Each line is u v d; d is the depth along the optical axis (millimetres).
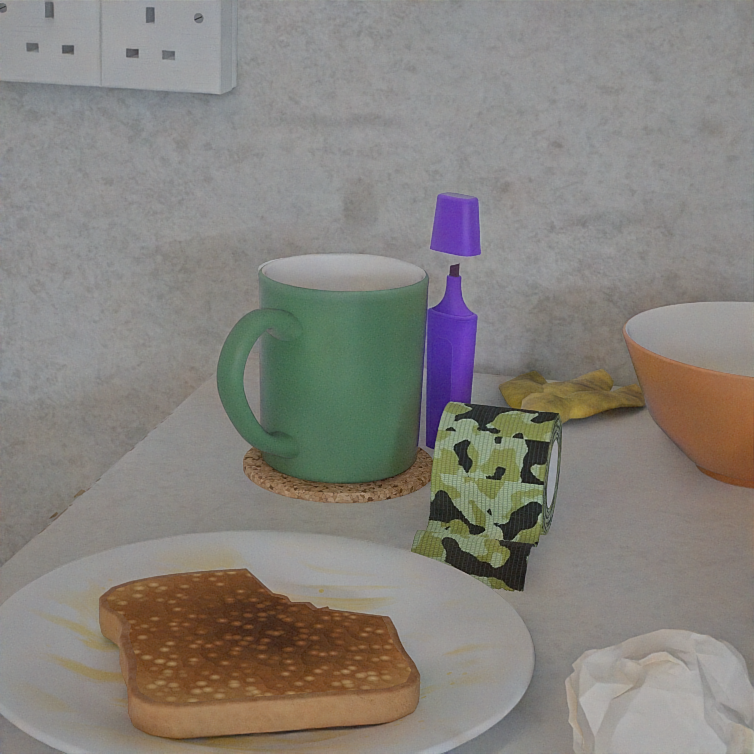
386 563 682
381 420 794
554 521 779
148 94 1024
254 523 765
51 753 564
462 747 576
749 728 515
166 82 982
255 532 704
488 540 715
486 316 1017
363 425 790
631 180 976
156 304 1061
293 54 998
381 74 990
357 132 1003
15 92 1042
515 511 738
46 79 997
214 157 1026
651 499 810
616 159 975
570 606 690
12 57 998
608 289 997
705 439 805
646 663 518
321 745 548
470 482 739
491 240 1004
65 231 1061
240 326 764
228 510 779
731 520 787
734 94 950
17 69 999
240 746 555
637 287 993
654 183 974
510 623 628
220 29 968
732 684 521
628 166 974
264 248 1036
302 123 1009
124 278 1061
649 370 814
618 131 970
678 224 977
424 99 989
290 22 993
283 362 790
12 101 1044
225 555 688
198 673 574
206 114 1020
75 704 568
